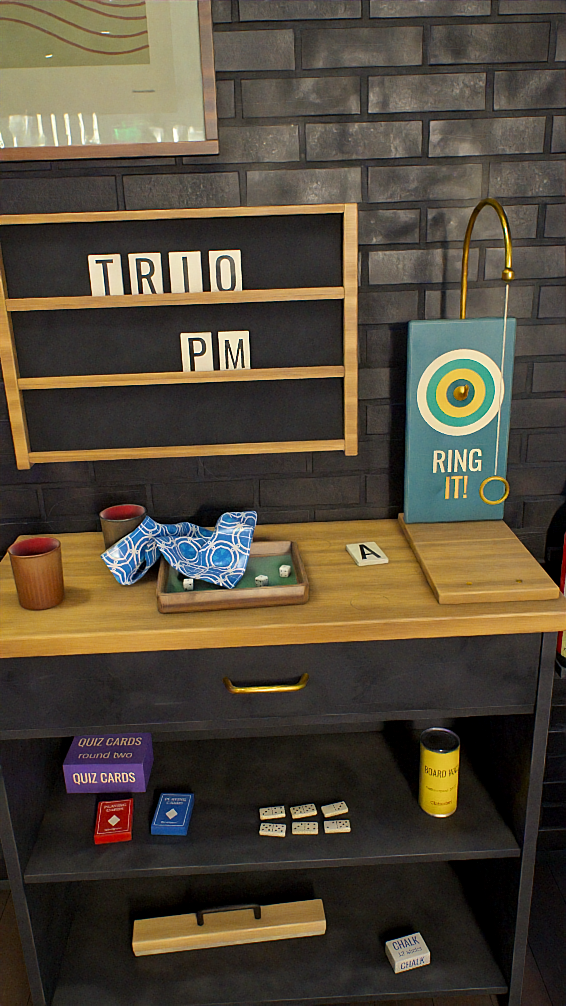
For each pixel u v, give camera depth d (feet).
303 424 4.927
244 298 4.587
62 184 4.474
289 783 5.243
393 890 5.770
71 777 5.176
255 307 4.671
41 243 4.505
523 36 4.303
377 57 4.313
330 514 5.224
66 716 4.176
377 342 4.850
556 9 4.265
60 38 4.193
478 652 4.133
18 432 4.805
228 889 5.828
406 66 4.336
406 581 4.319
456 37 4.293
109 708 4.169
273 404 4.876
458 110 4.419
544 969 5.423
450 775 4.810
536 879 6.149
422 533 4.781
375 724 5.725
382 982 5.085
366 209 4.586
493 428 4.722
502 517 4.928
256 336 4.730
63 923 5.370
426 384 4.613
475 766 5.341
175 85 4.290
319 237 4.549
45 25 4.169
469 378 4.611
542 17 4.281
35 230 4.480
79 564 4.678
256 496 5.170
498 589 4.048
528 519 5.289
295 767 5.392
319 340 4.751
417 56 4.319
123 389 4.810
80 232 4.492
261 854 4.669
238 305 4.663
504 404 4.673
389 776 5.275
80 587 4.384
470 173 4.535
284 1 4.206
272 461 5.086
